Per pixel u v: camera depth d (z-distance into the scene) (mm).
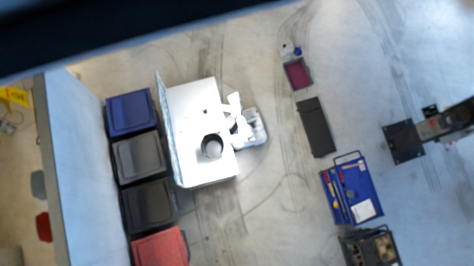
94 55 461
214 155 4162
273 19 5544
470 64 5471
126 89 5154
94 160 3469
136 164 3941
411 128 4510
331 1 5676
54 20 462
